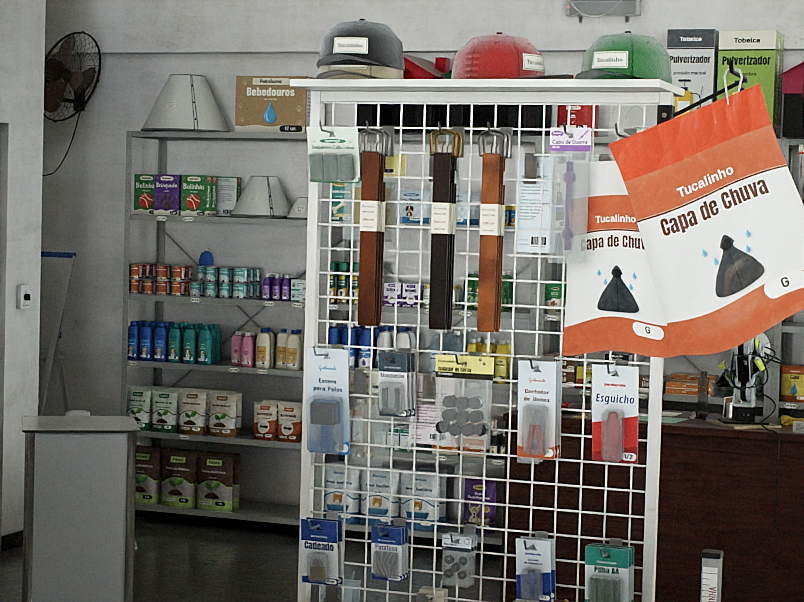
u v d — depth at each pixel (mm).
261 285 9520
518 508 7101
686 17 8559
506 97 3420
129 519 6494
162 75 9683
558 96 3383
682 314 3148
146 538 8944
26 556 6420
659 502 6897
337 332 8986
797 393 8162
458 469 9163
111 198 9823
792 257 3090
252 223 9089
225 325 9605
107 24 9678
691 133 3166
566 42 8773
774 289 3100
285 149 9440
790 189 3097
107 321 9861
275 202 9161
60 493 6439
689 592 6869
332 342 8973
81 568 6471
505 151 3334
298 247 9435
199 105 9213
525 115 8423
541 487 7064
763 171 3106
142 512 9703
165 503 9348
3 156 8422
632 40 3291
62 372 9530
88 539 6471
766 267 3099
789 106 7965
